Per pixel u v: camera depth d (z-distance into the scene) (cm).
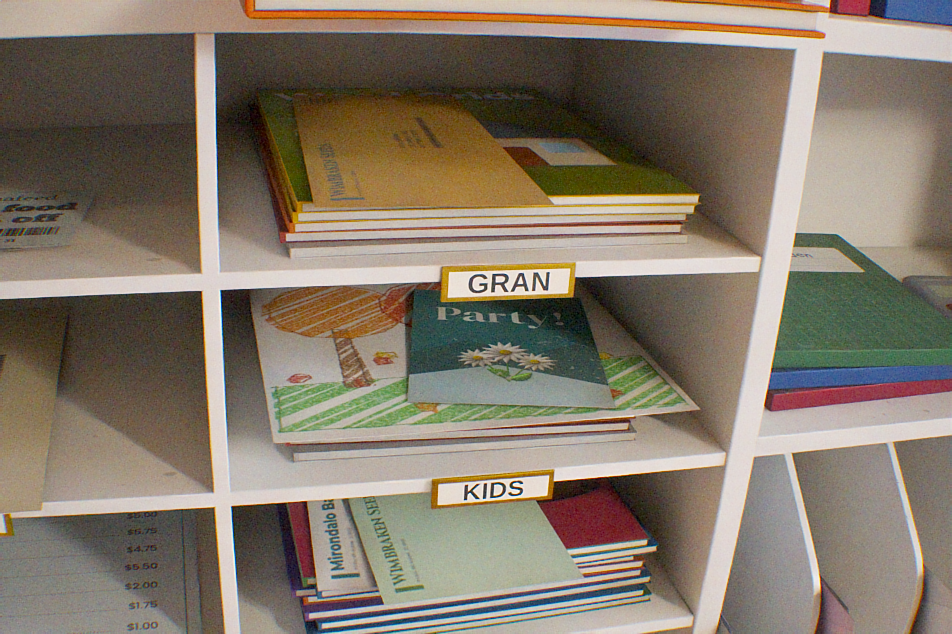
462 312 63.0
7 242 45.1
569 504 60.5
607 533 58.0
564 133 59.9
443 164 50.7
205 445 51.7
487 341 59.4
